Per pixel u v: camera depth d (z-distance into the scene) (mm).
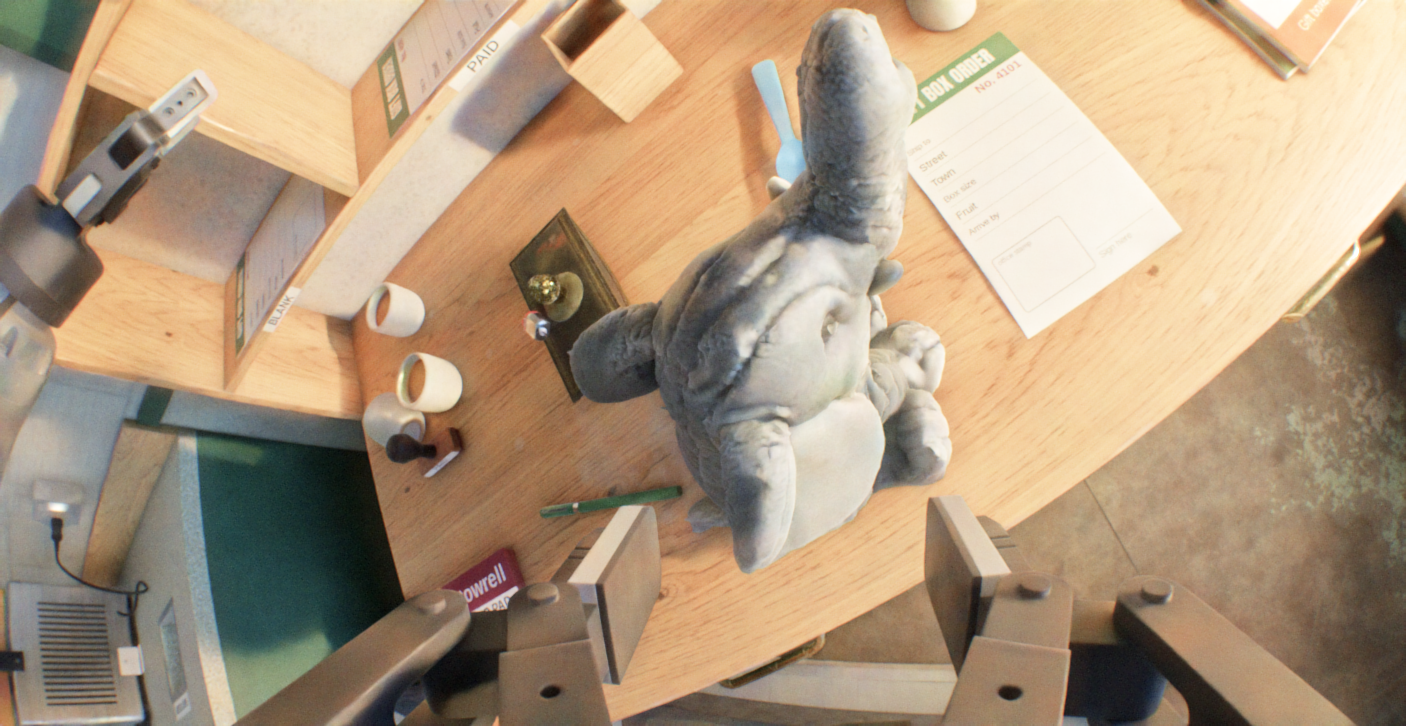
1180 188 312
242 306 548
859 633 1050
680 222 514
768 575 412
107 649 760
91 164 187
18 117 309
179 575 672
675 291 248
